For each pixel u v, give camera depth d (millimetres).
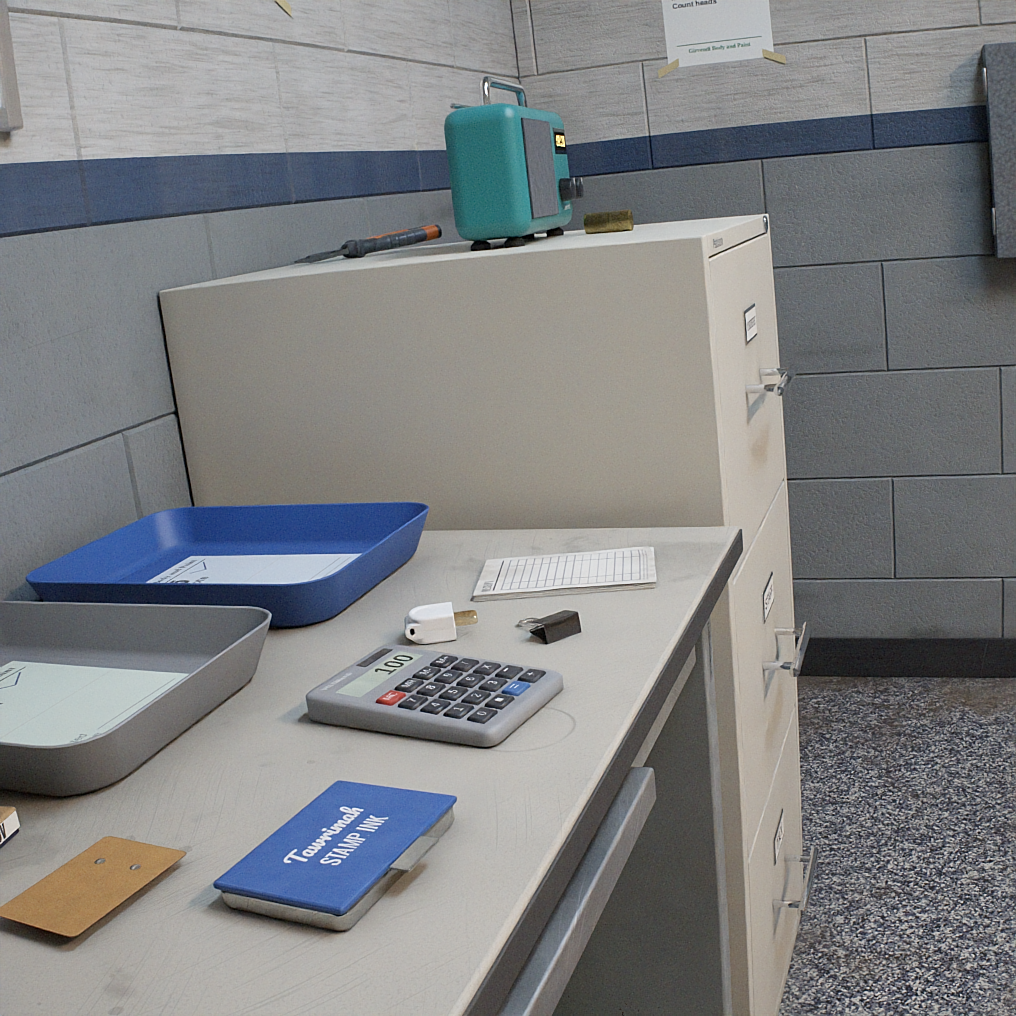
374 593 1068
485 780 700
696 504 1192
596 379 1191
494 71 2353
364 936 555
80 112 1207
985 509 2405
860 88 2266
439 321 1229
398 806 646
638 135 2434
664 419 1179
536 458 1235
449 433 1259
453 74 2153
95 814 703
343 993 513
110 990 527
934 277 2318
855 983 1589
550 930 623
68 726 817
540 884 592
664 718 968
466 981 514
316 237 1680
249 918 579
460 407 1247
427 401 1257
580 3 2396
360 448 1298
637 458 1199
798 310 2424
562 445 1222
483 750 739
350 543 1208
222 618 928
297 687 872
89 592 1043
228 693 854
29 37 1129
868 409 2431
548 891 598
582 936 637
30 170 1138
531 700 777
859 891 1804
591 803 670
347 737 778
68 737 798
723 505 1184
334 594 995
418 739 764
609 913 1255
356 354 1269
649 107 2410
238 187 1492
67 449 1194
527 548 1151
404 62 1959
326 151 1707
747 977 1320
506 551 1149
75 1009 514
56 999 522
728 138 2377
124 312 1280
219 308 1309
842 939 1692
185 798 714
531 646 901
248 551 1233
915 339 2362
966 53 2182
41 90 1149
